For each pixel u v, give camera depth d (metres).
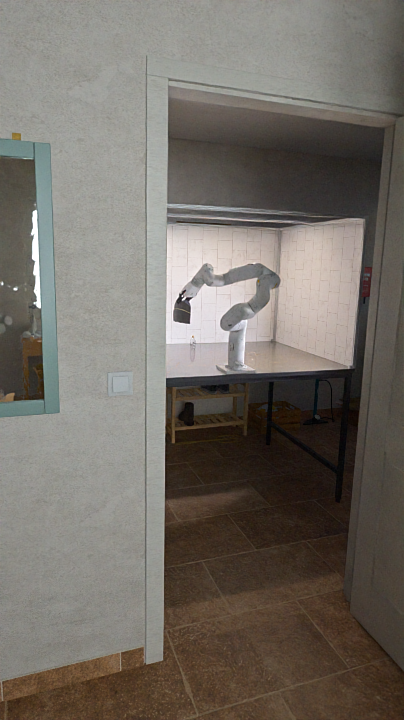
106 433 1.612
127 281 1.539
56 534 1.621
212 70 1.491
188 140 3.973
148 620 1.791
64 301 1.487
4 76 1.321
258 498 3.159
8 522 1.559
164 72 1.445
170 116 3.352
